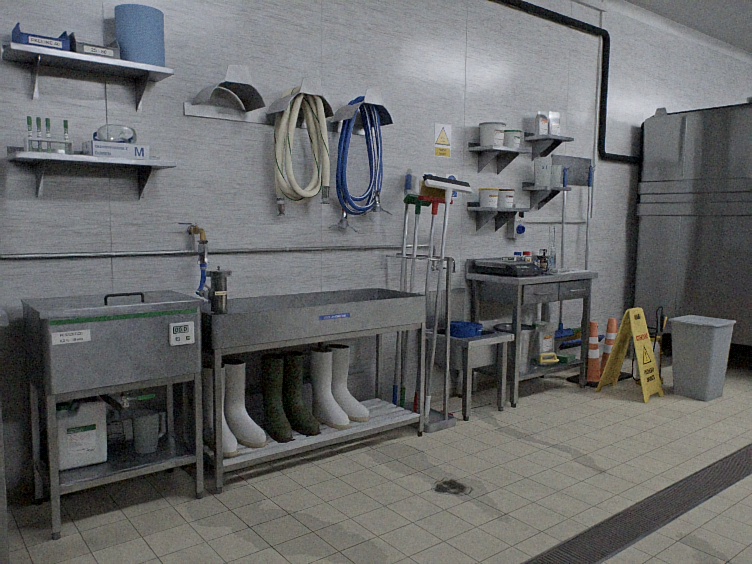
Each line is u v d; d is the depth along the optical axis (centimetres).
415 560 221.5
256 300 323.9
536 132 445.5
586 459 316.7
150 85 284.9
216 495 271.1
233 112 309.8
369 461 310.7
